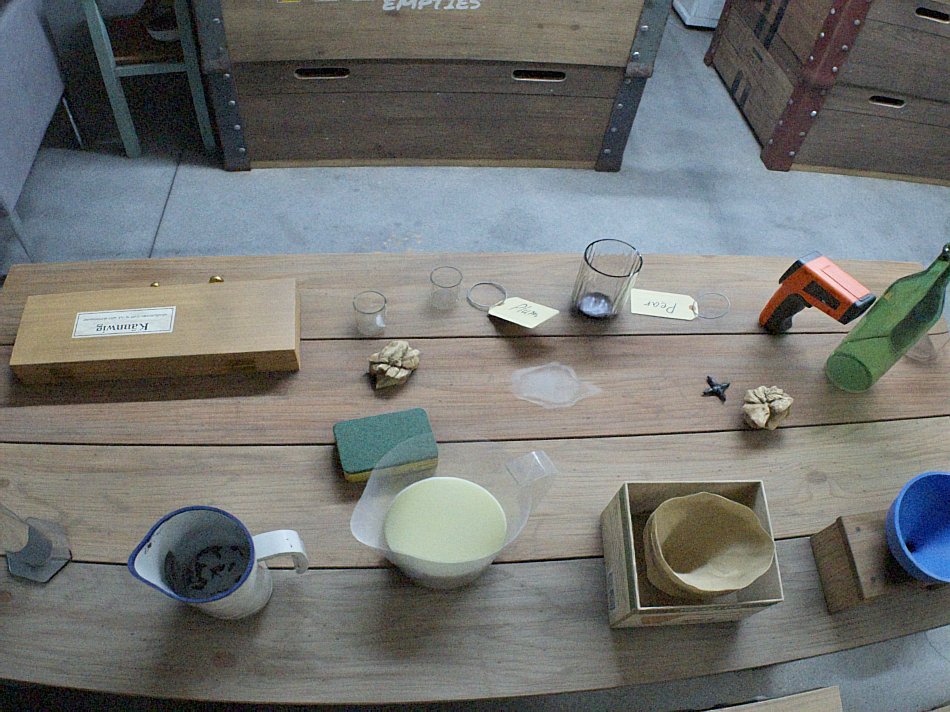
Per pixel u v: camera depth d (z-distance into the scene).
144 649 0.597
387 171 2.187
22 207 1.982
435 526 0.631
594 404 0.815
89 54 2.540
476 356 0.840
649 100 2.573
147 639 0.603
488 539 0.628
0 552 0.629
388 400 0.793
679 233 2.139
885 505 0.764
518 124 2.090
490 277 0.915
